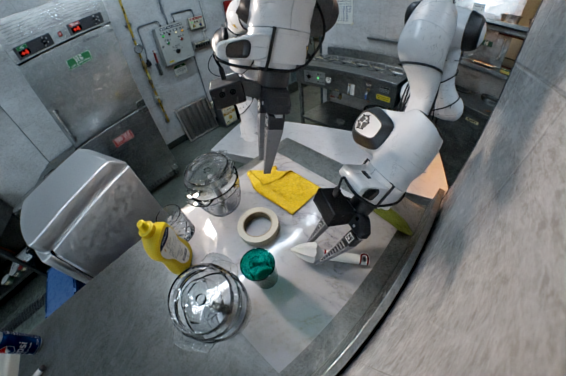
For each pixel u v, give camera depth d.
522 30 0.541
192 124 2.528
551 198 0.059
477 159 0.264
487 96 1.057
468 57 1.045
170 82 2.090
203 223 0.564
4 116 0.849
